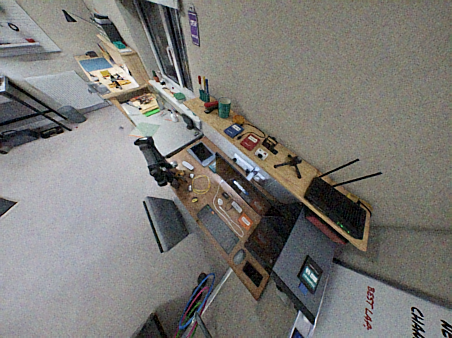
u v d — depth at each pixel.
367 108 0.283
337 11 0.231
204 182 0.974
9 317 0.884
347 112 0.315
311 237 0.455
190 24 0.508
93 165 1.683
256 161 0.485
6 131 1.623
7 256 1.071
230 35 0.417
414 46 0.196
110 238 1.239
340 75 0.283
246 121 0.629
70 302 0.964
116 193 1.503
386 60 0.224
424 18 0.177
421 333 0.233
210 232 0.765
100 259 1.137
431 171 0.266
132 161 1.788
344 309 0.348
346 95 0.296
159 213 0.715
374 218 0.440
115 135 2.038
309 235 0.458
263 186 0.990
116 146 1.911
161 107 1.399
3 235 1.150
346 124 0.333
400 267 0.327
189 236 1.329
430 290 0.264
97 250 1.172
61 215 1.303
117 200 1.458
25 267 1.046
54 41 1.567
